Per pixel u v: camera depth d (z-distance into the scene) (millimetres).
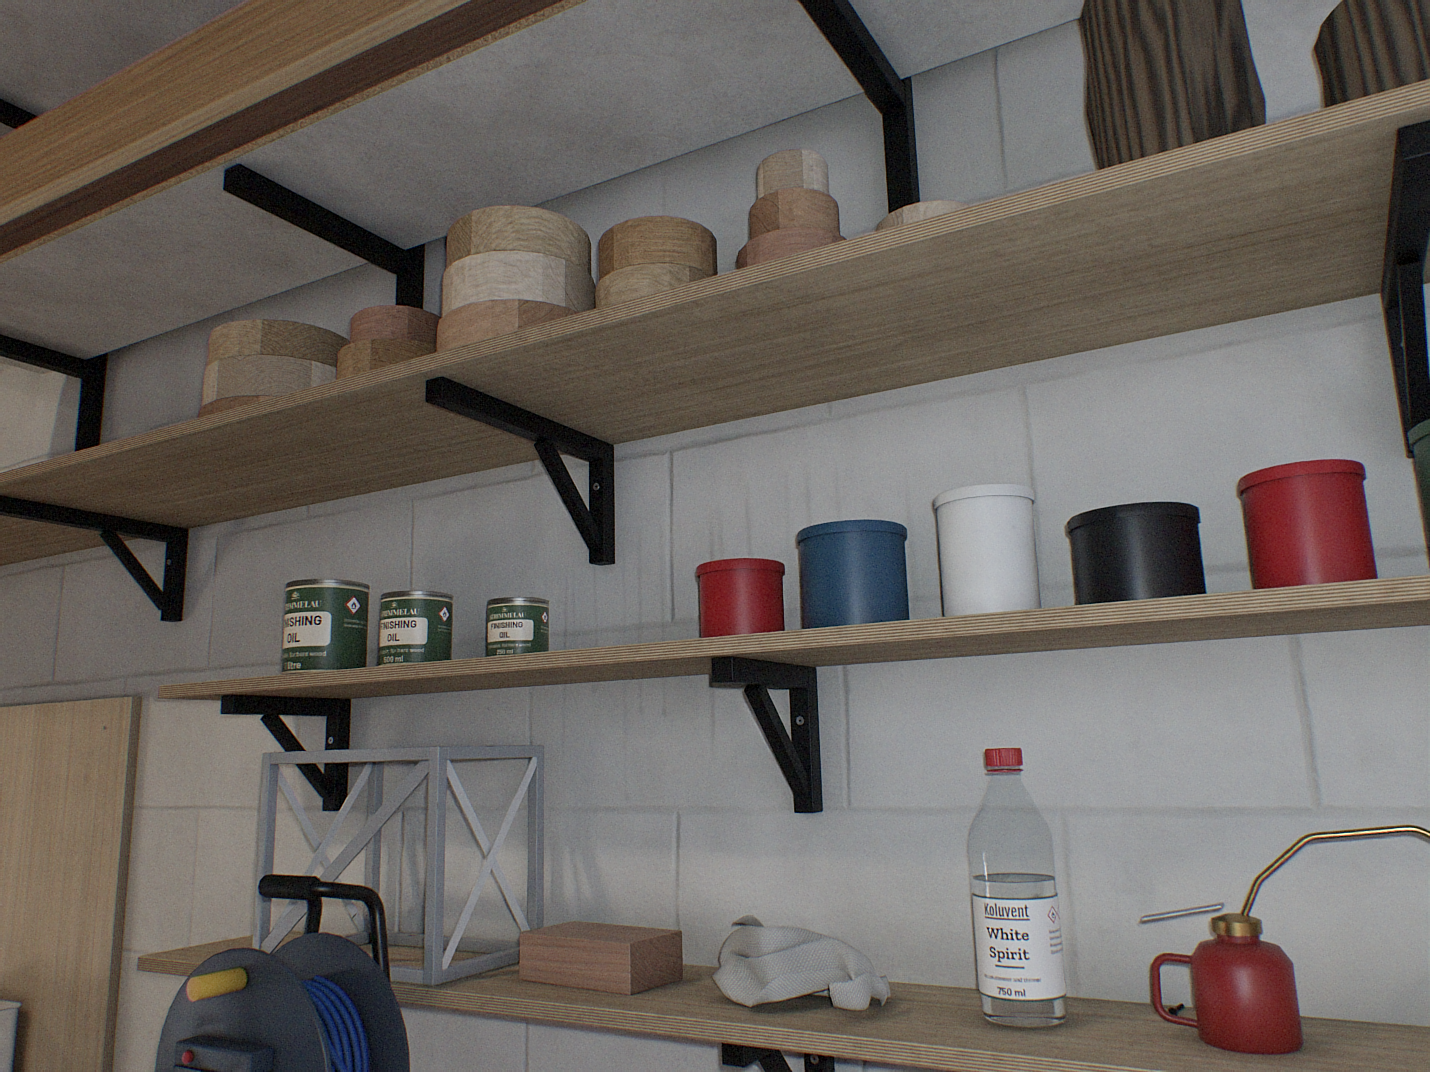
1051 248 888
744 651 1021
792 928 1040
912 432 1208
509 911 1379
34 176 1703
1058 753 1074
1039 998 916
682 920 1253
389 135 1326
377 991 1085
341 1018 1075
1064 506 1110
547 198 1486
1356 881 933
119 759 1811
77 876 1817
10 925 1890
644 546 1366
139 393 1989
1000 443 1155
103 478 1511
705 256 1215
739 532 1299
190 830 1717
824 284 945
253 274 1692
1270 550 878
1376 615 848
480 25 1203
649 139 1350
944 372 1175
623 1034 1268
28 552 2007
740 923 1118
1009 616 901
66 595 2002
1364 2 849
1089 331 1069
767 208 1156
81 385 2038
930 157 1252
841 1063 1133
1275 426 1023
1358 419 989
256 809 1648
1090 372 1119
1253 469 1027
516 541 1474
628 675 1269
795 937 1035
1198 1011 867
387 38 1306
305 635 1420
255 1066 988
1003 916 934
